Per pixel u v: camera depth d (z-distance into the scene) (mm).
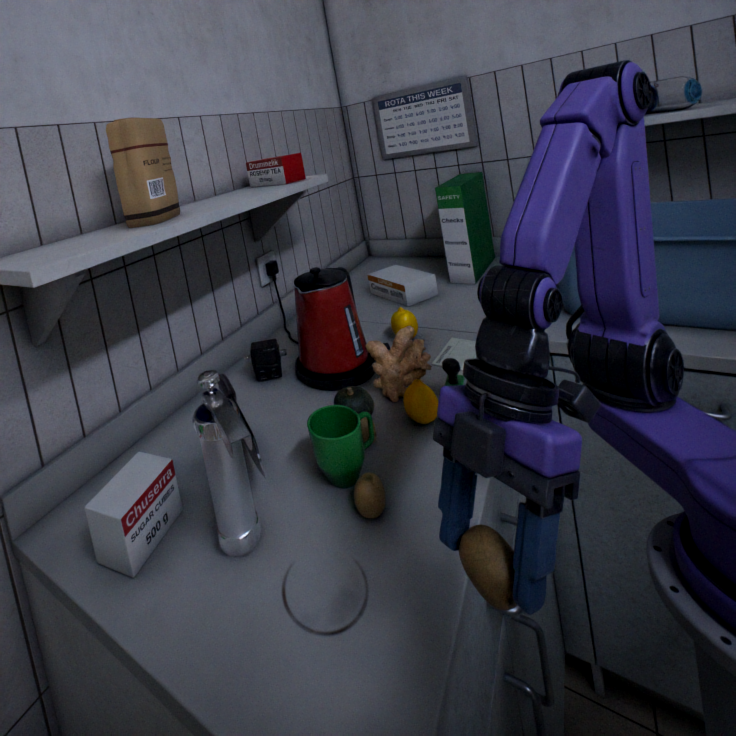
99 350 812
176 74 1053
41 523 677
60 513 691
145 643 476
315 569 524
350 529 568
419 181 1632
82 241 700
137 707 491
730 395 773
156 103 992
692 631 343
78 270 567
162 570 560
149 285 919
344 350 895
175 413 912
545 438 313
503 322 366
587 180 408
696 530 362
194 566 557
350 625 456
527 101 1386
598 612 961
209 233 1082
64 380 754
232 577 533
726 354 773
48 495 699
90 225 826
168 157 812
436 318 1123
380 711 385
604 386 462
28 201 739
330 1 1728
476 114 1479
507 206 1468
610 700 994
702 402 797
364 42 1673
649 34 1192
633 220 443
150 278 923
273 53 1412
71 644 586
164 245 963
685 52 1155
